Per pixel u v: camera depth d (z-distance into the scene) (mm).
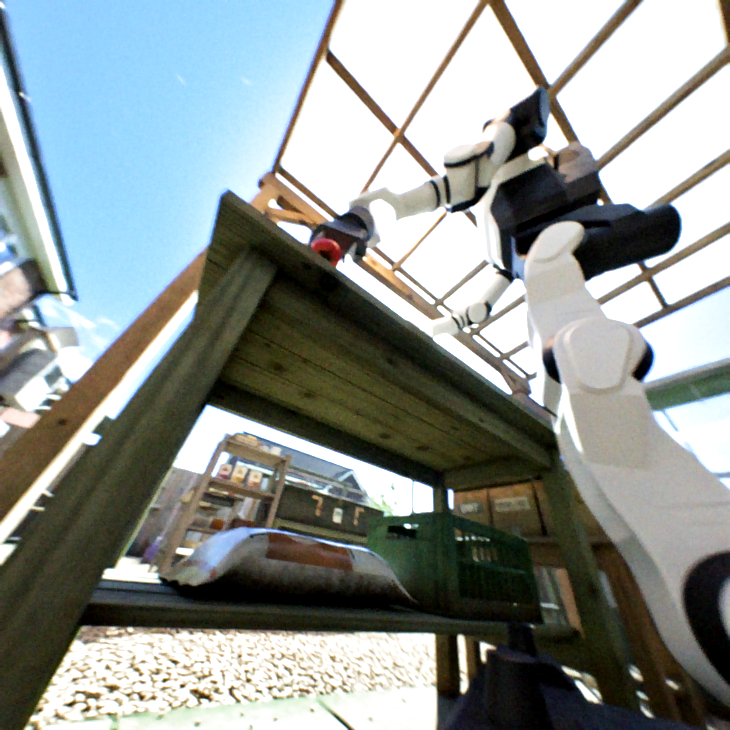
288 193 1524
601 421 363
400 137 1364
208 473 1736
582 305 509
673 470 322
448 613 535
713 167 1378
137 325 762
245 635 1167
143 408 274
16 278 5372
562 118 1325
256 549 397
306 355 681
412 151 1460
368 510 2384
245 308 400
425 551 636
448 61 1164
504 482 1171
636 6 1029
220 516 6464
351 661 1050
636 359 375
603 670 618
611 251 586
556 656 699
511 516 1091
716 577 252
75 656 749
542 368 474
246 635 1167
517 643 432
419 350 617
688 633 257
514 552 756
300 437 923
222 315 372
